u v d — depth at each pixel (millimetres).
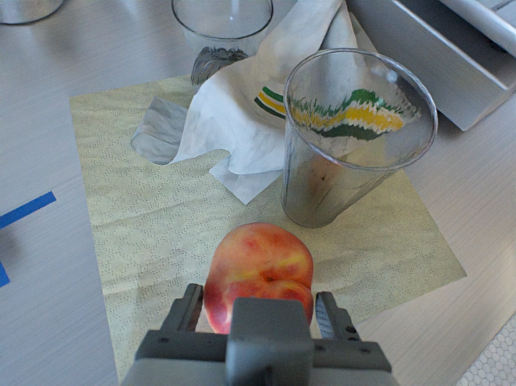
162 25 444
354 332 198
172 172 351
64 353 270
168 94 394
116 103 381
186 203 337
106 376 267
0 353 266
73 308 285
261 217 339
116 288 295
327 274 320
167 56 421
